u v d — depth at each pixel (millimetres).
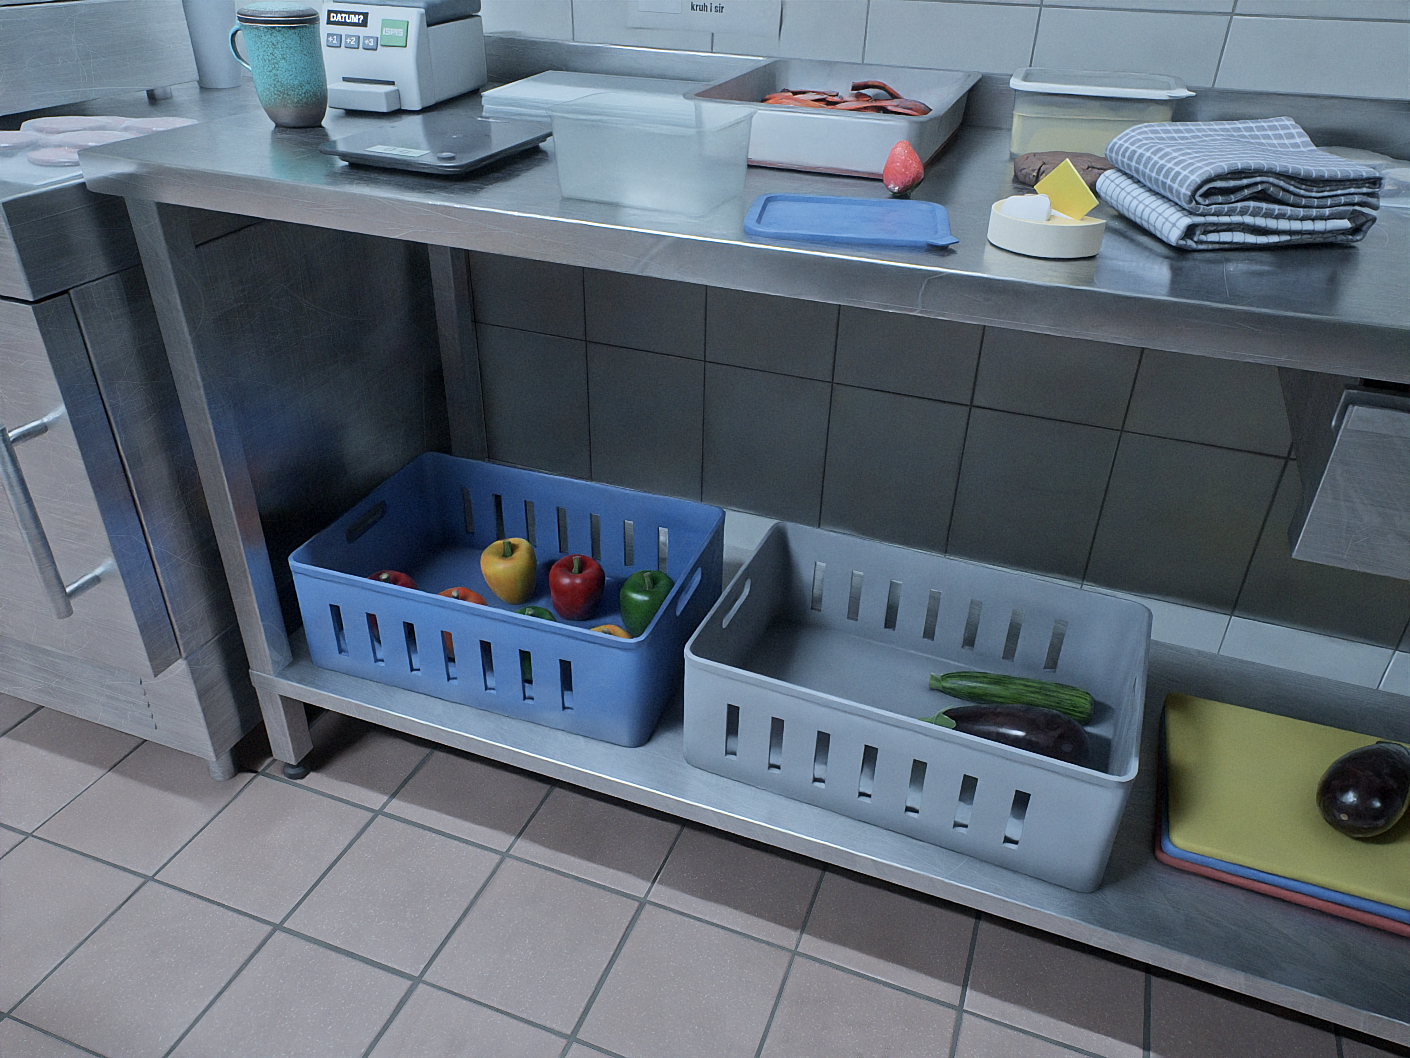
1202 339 770
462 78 1370
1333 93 1171
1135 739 1112
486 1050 1194
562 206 943
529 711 1349
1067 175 822
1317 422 919
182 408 1234
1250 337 758
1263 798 1217
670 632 1338
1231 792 1223
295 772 1535
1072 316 794
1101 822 1094
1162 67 1215
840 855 1200
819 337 1526
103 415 1173
